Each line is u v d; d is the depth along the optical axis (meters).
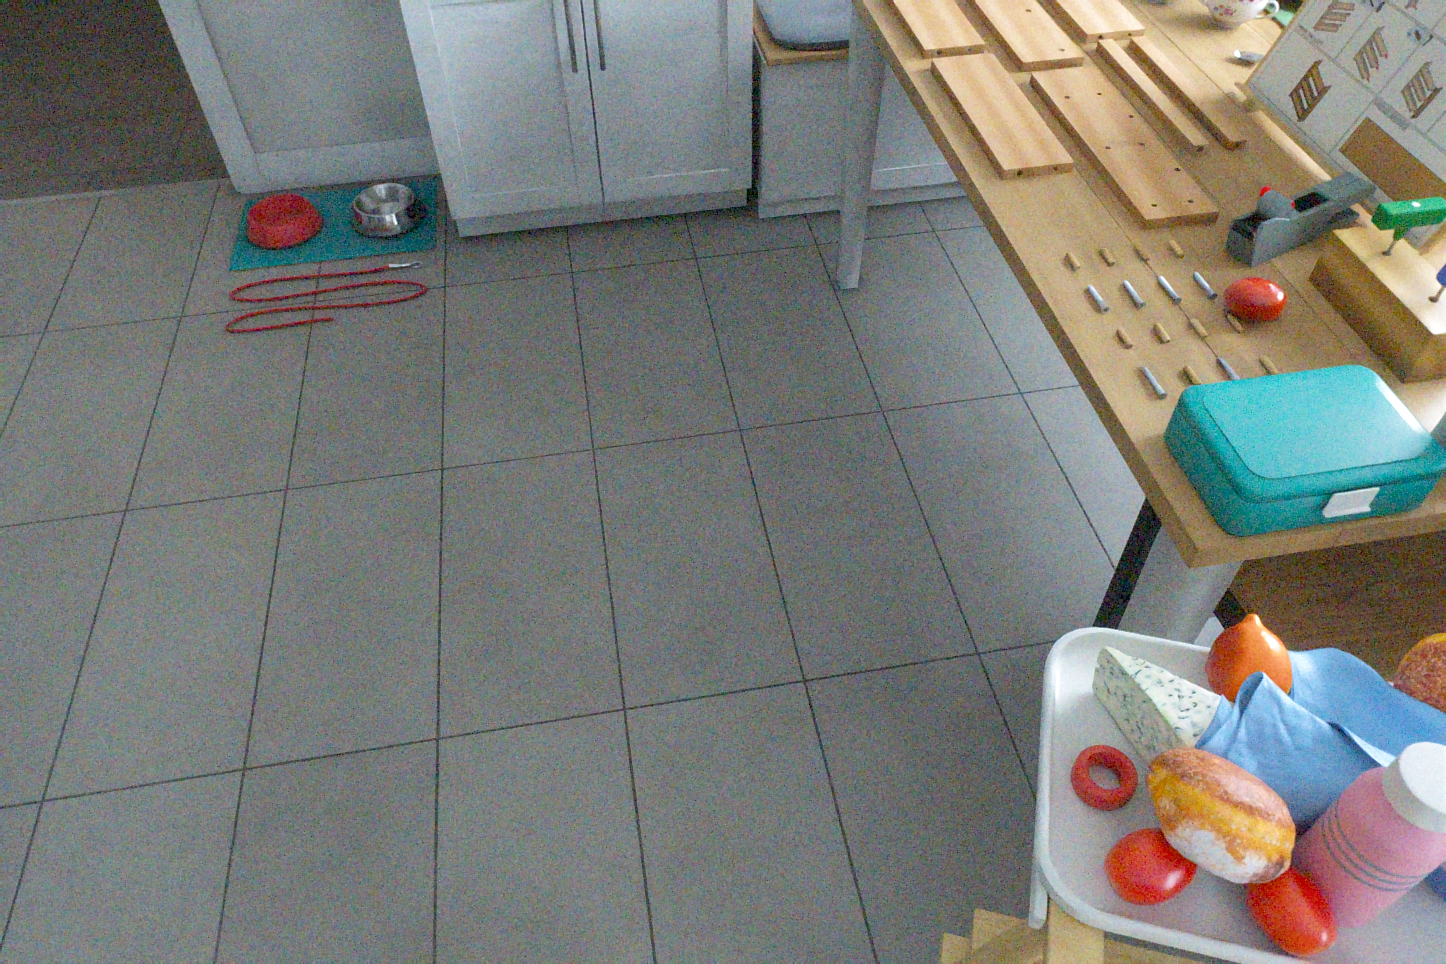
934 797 1.615
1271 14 1.680
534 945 1.474
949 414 2.187
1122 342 1.189
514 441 2.151
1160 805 0.735
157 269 2.569
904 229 2.642
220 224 2.698
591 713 1.723
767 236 2.629
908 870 1.539
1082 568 1.911
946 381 2.256
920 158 2.590
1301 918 0.714
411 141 2.775
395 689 1.758
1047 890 0.774
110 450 2.149
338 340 2.377
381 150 2.775
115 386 2.281
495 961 1.460
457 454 2.128
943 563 1.924
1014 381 2.255
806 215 2.690
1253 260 1.270
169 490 2.072
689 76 2.364
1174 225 1.339
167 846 1.579
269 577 1.922
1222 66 1.630
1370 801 0.681
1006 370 2.278
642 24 2.260
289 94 2.635
